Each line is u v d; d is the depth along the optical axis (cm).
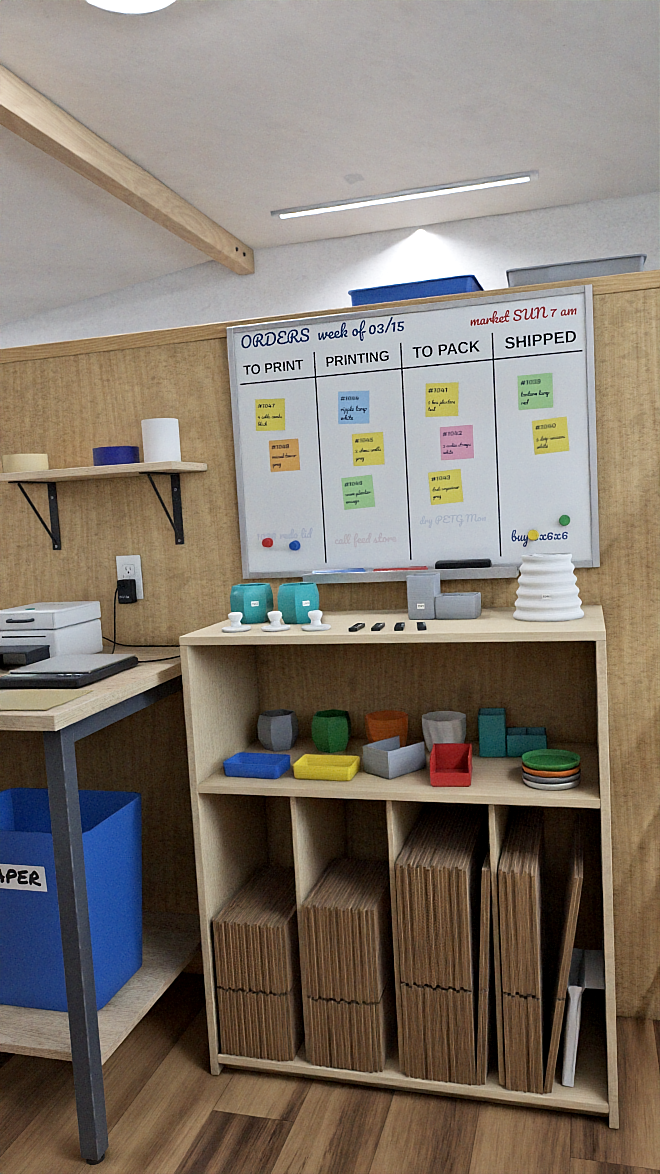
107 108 293.9
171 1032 211.3
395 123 318.0
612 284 190.7
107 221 392.0
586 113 318.5
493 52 271.2
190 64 268.2
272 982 188.4
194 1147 172.4
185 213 381.4
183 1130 177.4
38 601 238.6
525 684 205.4
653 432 192.0
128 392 224.8
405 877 177.6
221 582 223.5
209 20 244.9
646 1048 195.2
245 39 255.8
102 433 228.1
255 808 219.7
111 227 399.4
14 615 207.3
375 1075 183.8
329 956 184.3
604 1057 185.4
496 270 428.8
